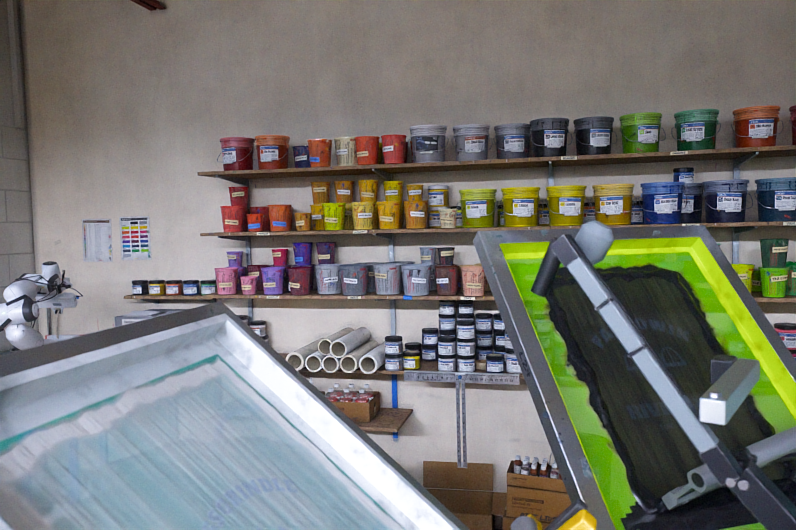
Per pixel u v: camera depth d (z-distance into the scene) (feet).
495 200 11.232
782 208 9.931
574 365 4.188
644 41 11.463
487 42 12.082
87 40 14.010
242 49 13.210
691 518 3.664
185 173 13.675
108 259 14.221
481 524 11.326
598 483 3.701
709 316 4.718
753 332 4.622
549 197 10.894
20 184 14.282
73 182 14.309
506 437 12.449
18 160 14.239
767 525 2.465
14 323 10.324
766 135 10.210
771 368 4.493
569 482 3.600
